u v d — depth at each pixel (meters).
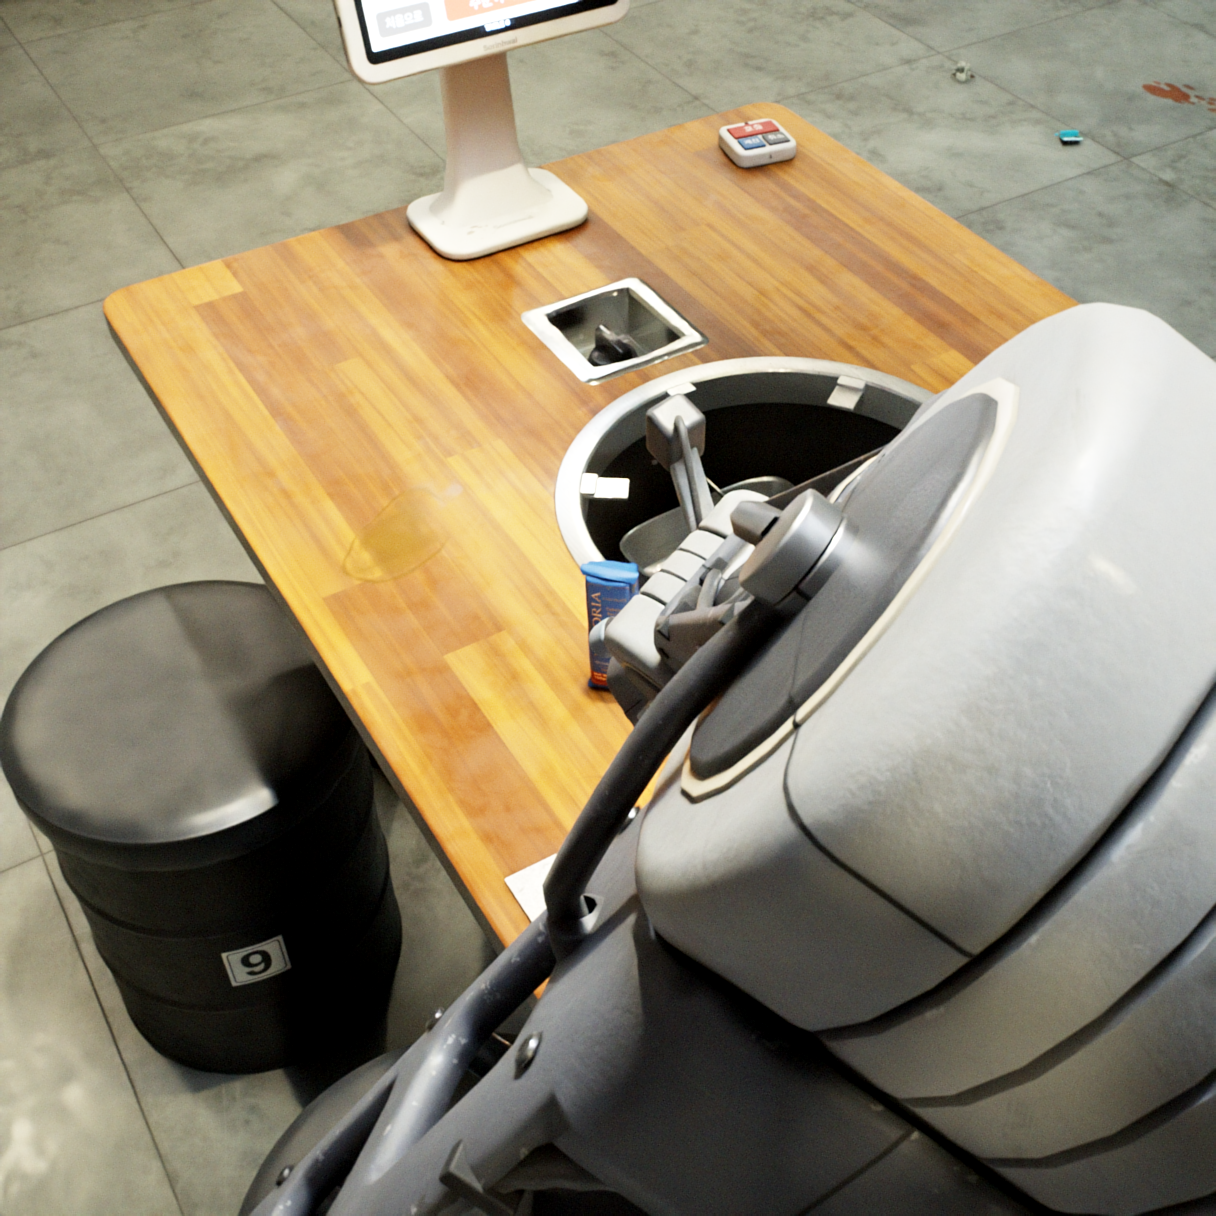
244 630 1.514
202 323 1.430
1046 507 0.149
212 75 3.446
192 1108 1.621
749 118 1.722
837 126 3.237
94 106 3.339
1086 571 0.146
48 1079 1.647
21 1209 1.543
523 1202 0.235
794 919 0.159
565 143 3.193
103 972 1.744
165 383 1.361
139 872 1.393
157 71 3.464
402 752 1.044
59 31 3.628
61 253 2.891
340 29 1.333
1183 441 0.156
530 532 1.209
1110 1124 0.160
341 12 1.320
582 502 1.248
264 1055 1.631
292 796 1.382
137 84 3.416
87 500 2.358
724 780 0.176
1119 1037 0.154
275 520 1.222
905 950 0.156
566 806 1.008
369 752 1.918
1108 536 0.148
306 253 1.520
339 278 1.485
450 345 1.400
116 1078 1.647
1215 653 0.148
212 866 1.397
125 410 2.526
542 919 0.264
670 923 0.177
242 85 3.407
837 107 3.301
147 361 1.386
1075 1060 0.157
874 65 3.451
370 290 1.469
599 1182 0.207
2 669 2.095
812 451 1.424
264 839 1.389
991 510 0.156
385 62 1.355
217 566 2.244
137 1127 1.606
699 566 0.495
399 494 1.245
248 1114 1.615
